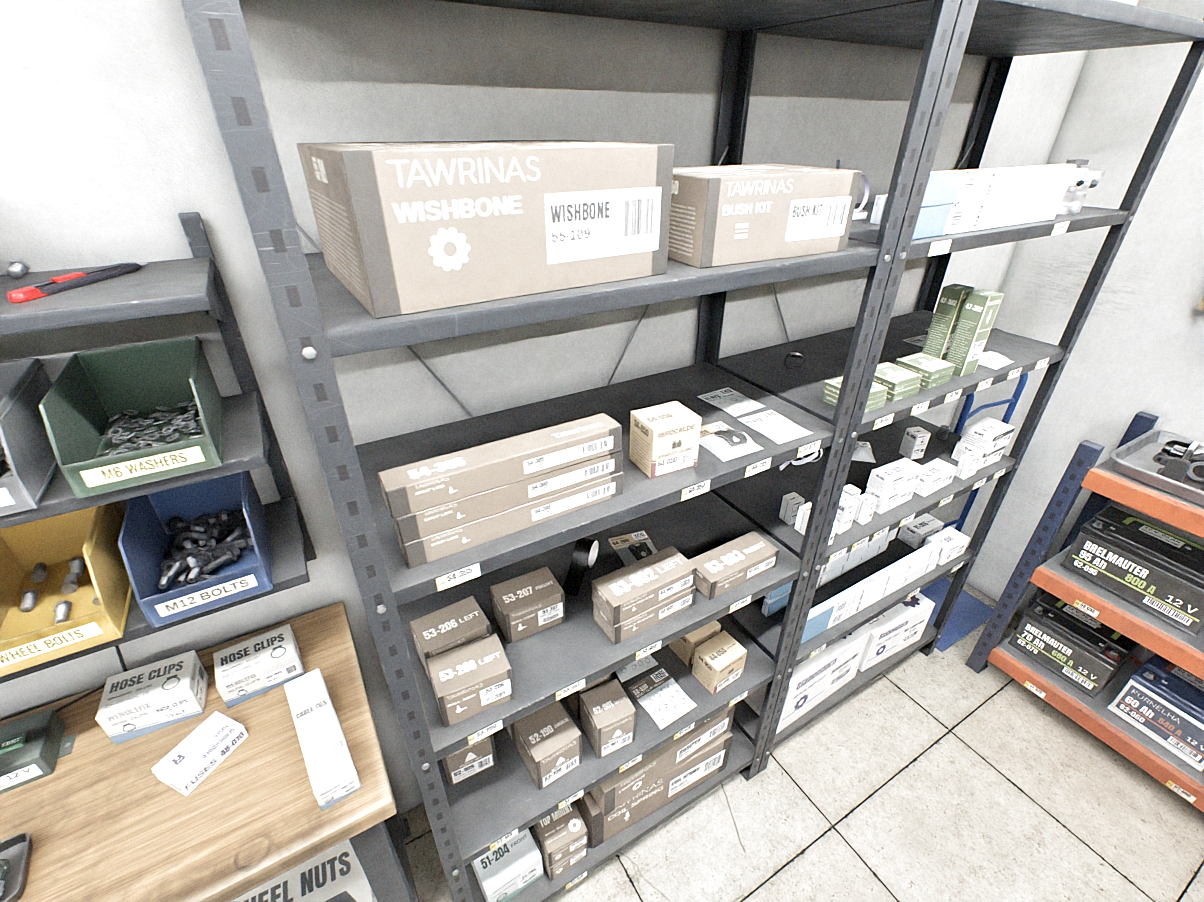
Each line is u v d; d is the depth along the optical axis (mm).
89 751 929
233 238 852
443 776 1268
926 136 869
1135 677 1748
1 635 759
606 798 1368
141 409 853
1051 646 1942
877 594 1713
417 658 1092
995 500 1839
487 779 1262
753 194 789
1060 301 1961
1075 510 2087
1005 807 1701
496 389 1201
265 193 480
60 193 737
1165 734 1717
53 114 703
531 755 1204
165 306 633
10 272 695
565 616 1186
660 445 950
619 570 1151
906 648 2070
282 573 870
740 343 1524
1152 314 1763
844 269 916
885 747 1864
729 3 848
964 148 1641
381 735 1490
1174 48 1580
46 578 854
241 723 973
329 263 776
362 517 664
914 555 1759
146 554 824
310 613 1192
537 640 1131
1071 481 1684
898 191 892
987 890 1517
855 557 1826
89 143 730
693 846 1607
